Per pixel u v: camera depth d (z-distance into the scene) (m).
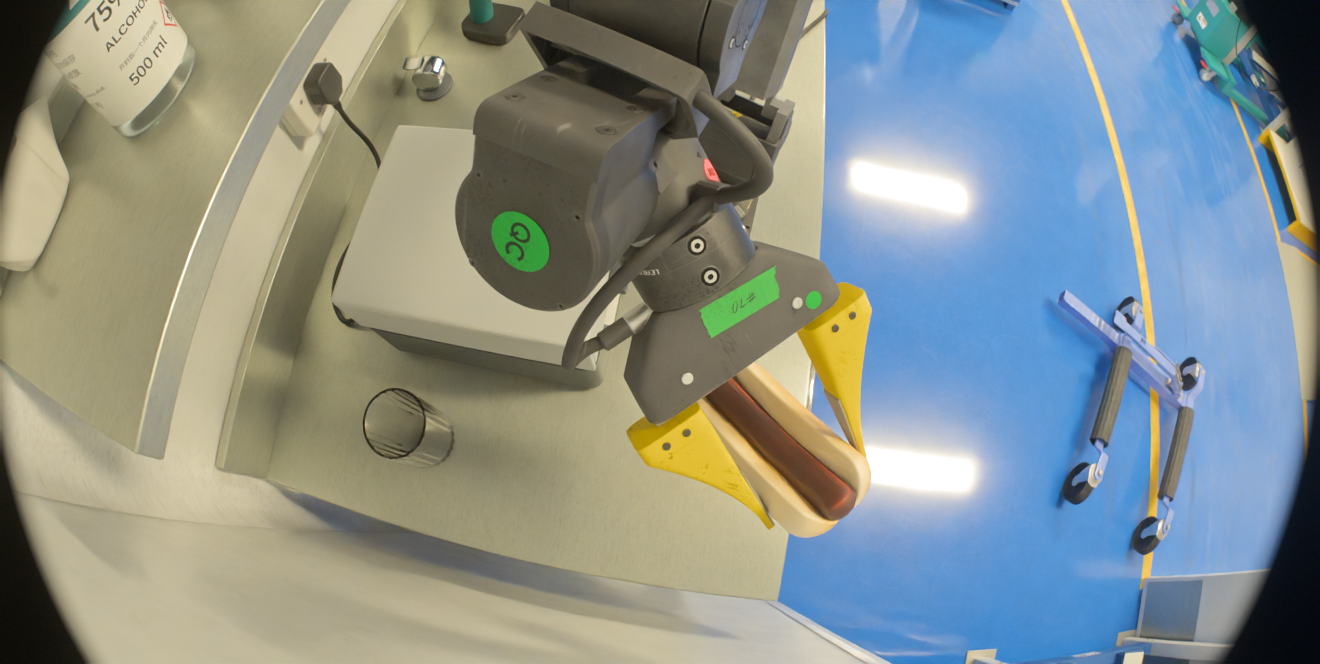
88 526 0.226
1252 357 1.513
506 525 0.570
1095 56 1.982
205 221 0.215
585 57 0.222
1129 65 1.993
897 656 1.253
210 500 0.468
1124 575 1.281
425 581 0.548
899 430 1.450
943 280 1.589
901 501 1.390
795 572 1.335
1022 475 1.403
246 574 0.323
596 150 0.172
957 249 1.623
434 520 0.569
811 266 0.290
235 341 0.526
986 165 1.729
